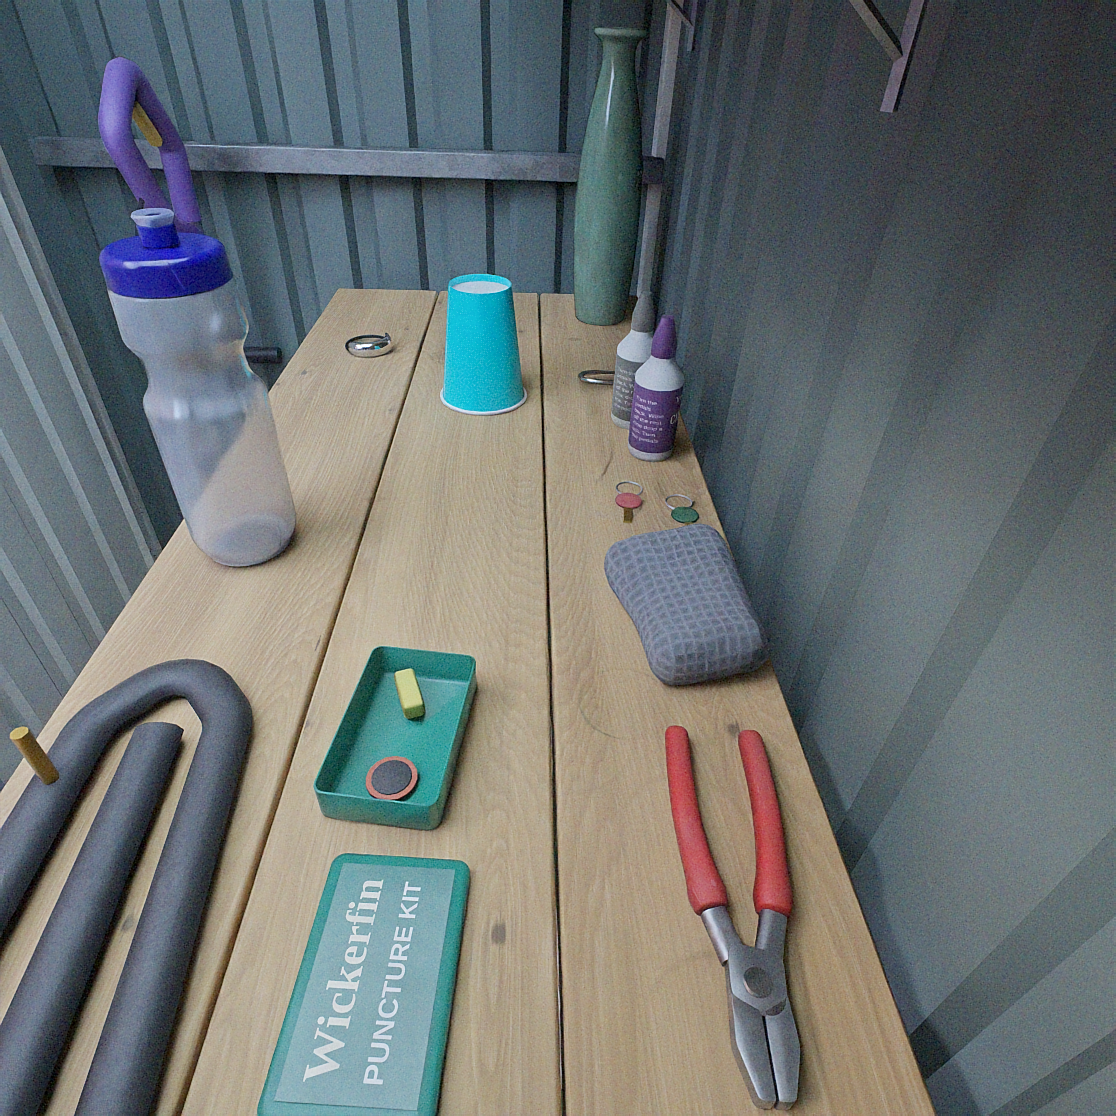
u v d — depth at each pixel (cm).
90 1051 27.1
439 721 39.9
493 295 64.1
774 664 49.9
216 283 39.2
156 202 78.9
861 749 37.0
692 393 76.2
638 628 44.2
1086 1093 22.1
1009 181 27.3
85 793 35.8
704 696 42.1
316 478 59.7
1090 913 23.0
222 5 82.2
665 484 60.7
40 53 84.6
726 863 33.9
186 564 50.3
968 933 28.0
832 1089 26.9
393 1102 25.4
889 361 34.5
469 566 51.1
